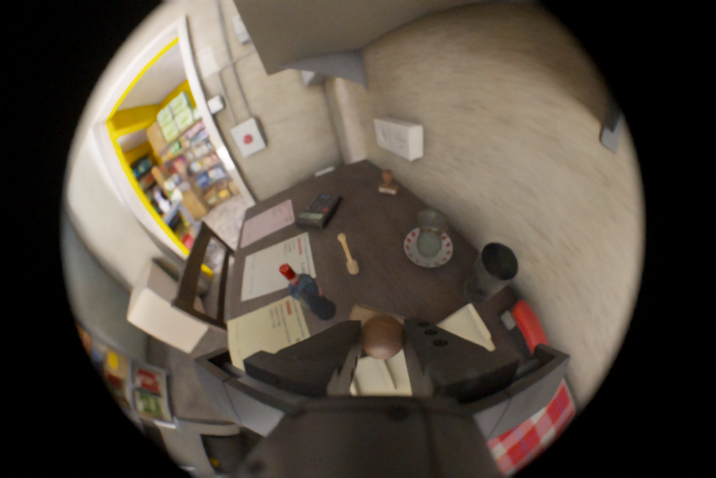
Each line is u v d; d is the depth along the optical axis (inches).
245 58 19.18
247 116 28.73
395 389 5.74
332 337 3.33
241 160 34.53
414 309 10.16
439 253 12.55
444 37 4.83
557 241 4.41
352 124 27.20
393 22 5.87
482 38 2.98
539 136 3.82
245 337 10.32
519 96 3.69
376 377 6.78
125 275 21.53
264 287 13.76
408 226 15.52
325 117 36.33
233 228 78.48
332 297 12.11
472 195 10.61
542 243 5.55
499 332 6.95
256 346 9.74
